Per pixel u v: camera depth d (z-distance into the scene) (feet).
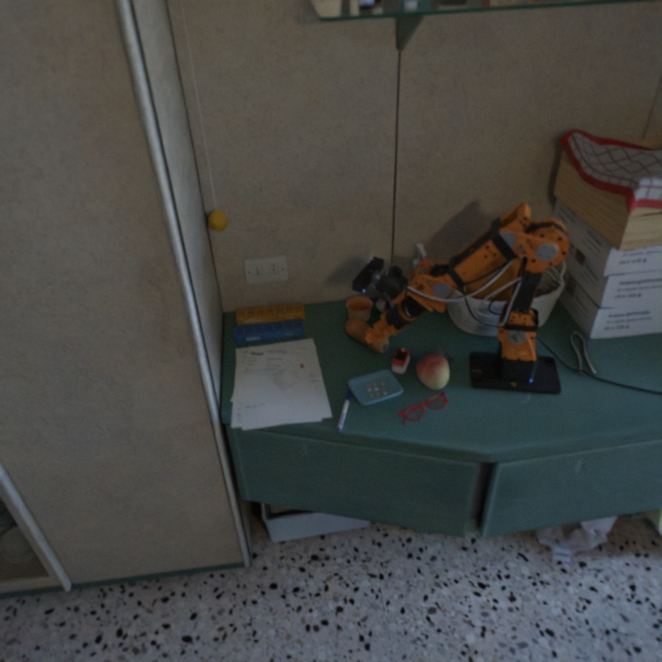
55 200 3.411
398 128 4.773
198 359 4.166
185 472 4.991
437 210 5.275
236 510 5.274
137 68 2.967
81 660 5.360
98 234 3.572
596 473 4.542
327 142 4.772
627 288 4.825
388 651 5.331
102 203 3.456
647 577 5.793
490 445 4.256
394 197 5.175
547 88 4.722
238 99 4.484
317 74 4.443
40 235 3.531
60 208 3.444
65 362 4.131
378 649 5.348
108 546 5.492
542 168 5.148
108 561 5.636
